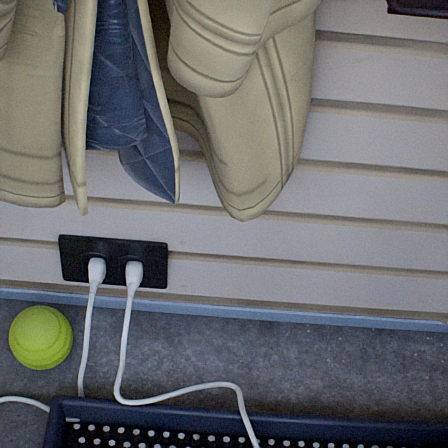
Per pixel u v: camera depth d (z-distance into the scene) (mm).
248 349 930
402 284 909
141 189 821
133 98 608
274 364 919
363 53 699
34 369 895
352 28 676
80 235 871
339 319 950
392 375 917
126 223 860
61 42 558
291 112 665
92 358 910
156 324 947
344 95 725
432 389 907
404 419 879
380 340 949
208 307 946
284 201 822
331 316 947
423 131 755
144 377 898
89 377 893
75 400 825
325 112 748
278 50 621
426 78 710
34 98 594
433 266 879
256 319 957
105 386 887
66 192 827
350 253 872
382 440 840
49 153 634
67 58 576
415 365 928
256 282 915
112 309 957
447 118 745
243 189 669
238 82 522
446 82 712
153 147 654
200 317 957
